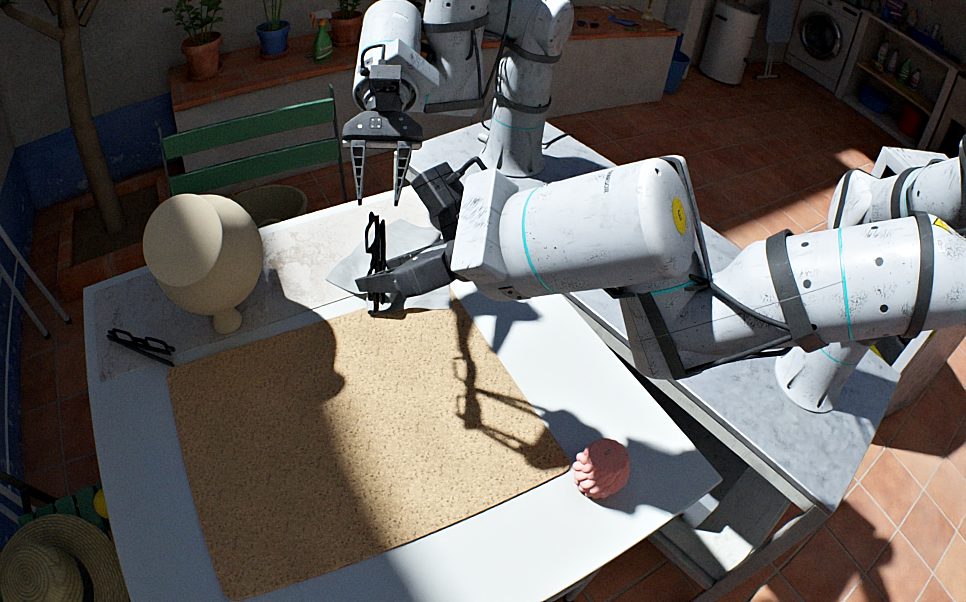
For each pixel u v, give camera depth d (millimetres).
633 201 423
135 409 704
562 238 462
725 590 1056
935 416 1745
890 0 3649
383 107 768
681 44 3468
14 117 1704
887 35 3933
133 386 731
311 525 633
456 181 572
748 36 3477
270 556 592
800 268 448
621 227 429
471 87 936
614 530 679
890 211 588
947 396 1826
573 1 3055
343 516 649
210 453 677
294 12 2274
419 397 795
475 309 936
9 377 1313
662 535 1188
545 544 658
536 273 491
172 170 2334
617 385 853
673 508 707
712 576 1103
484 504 687
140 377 745
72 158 2025
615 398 835
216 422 714
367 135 758
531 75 1173
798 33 4311
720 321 497
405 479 700
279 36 2098
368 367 822
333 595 575
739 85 3849
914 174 539
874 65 3881
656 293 528
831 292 426
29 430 1291
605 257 446
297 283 928
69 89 1431
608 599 1255
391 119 774
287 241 1000
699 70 3924
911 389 1616
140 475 632
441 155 1370
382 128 764
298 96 2137
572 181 479
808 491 797
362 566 609
